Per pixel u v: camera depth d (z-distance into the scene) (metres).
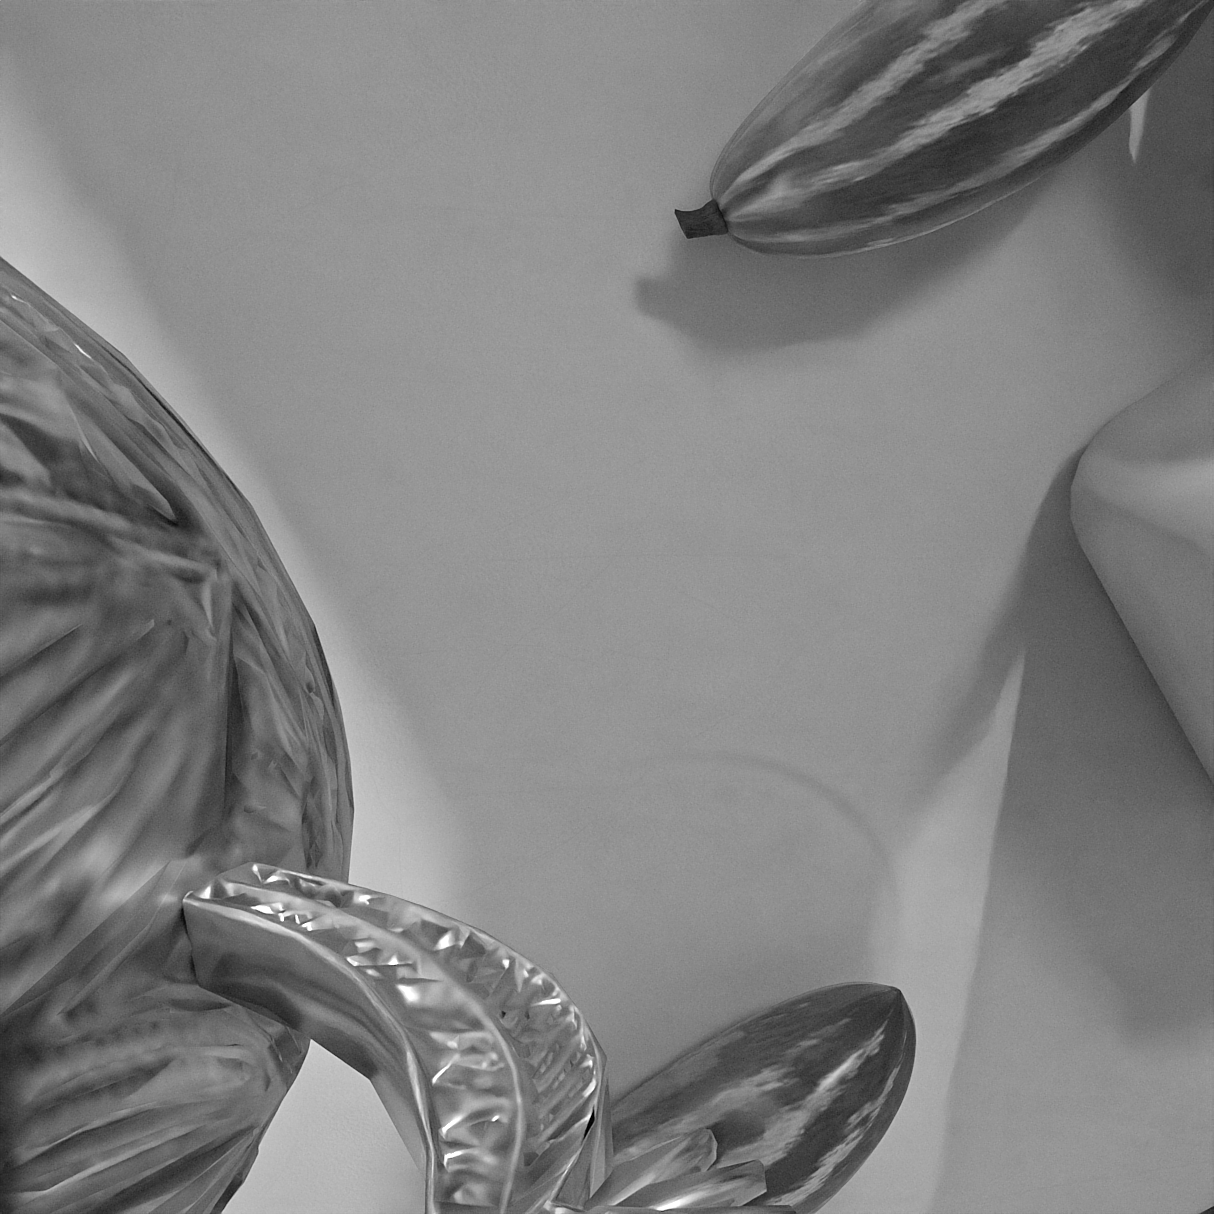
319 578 0.200
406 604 0.204
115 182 0.176
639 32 0.186
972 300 0.210
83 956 0.084
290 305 0.186
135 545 0.090
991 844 0.245
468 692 0.211
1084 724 0.241
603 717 0.218
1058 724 0.240
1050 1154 0.274
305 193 0.182
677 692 0.220
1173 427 0.201
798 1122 0.218
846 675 0.226
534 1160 0.066
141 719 0.087
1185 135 0.210
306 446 0.193
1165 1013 0.269
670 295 0.199
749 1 0.188
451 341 0.193
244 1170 0.110
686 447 0.207
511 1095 0.070
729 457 0.209
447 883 0.221
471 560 0.204
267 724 0.097
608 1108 0.073
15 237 0.176
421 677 0.209
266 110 0.178
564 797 0.221
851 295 0.205
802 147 0.173
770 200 0.177
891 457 0.215
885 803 0.237
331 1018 0.083
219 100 0.176
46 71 0.170
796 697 0.225
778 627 0.220
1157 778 0.249
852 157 0.173
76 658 0.083
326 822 0.107
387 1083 0.078
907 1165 0.265
